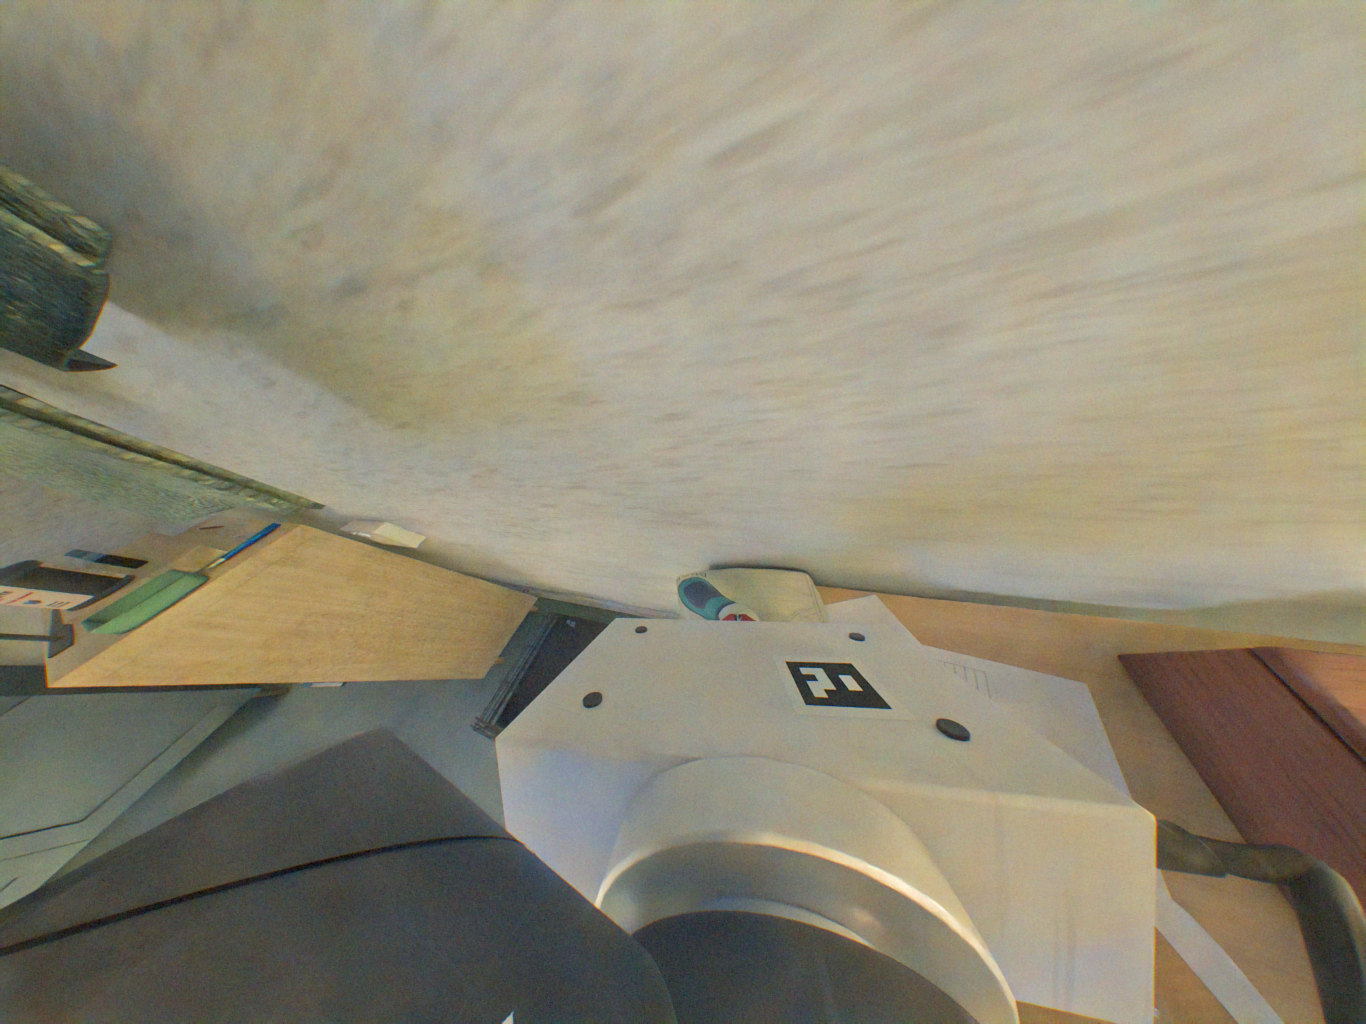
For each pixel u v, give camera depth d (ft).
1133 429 0.326
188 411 0.855
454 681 3.580
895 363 0.316
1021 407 0.330
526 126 0.217
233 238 0.344
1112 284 0.228
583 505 0.874
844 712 0.249
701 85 0.186
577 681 0.316
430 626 2.669
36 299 0.309
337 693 3.958
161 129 0.265
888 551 0.727
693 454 0.536
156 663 1.511
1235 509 0.395
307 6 0.190
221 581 1.672
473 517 1.266
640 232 0.260
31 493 3.204
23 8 0.216
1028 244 0.218
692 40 0.173
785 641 0.387
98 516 3.519
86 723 2.960
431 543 2.210
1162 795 0.519
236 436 0.963
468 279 0.330
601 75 0.190
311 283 0.377
